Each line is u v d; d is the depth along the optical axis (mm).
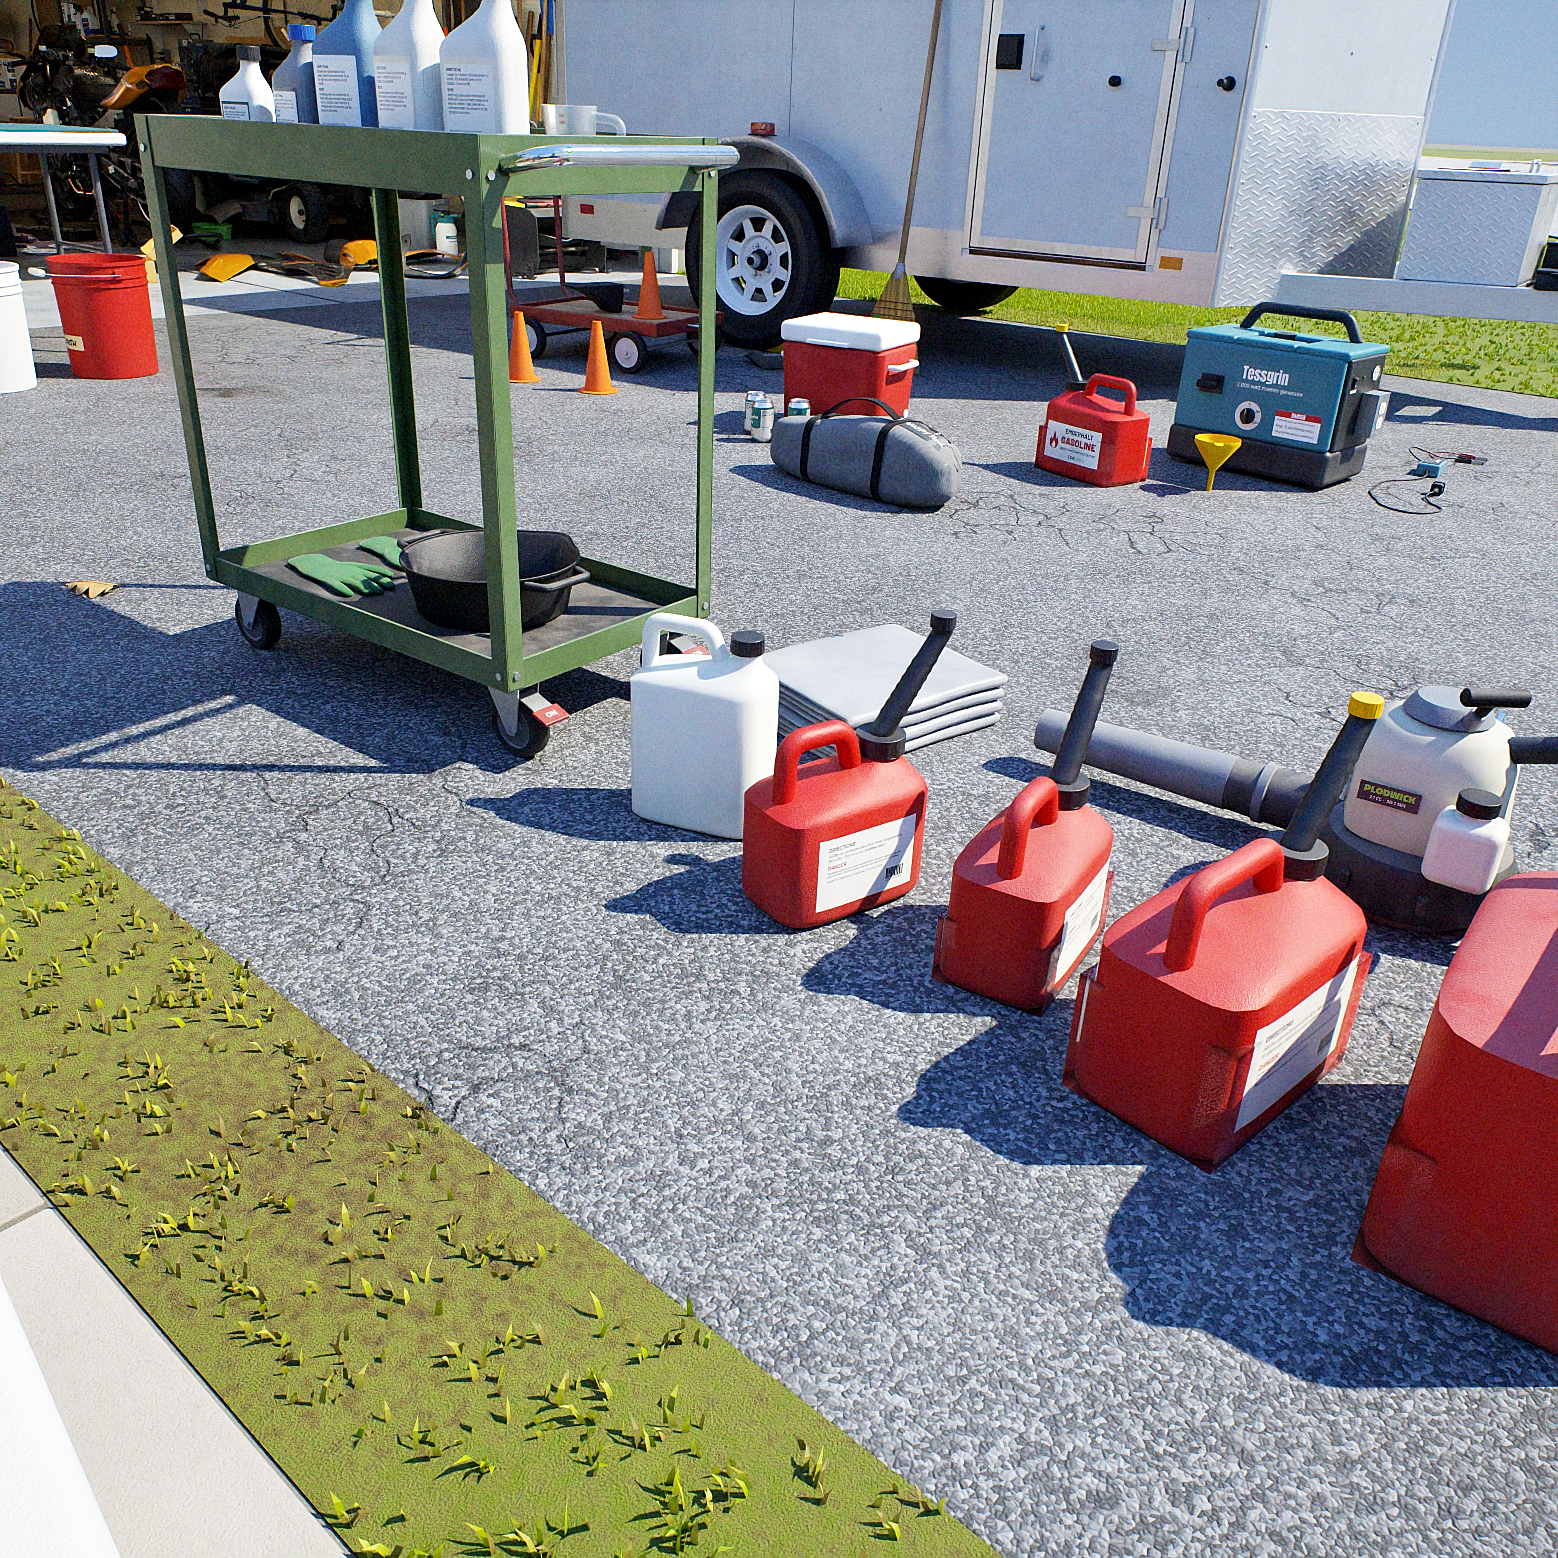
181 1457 962
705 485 2115
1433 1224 1109
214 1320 1071
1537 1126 1026
